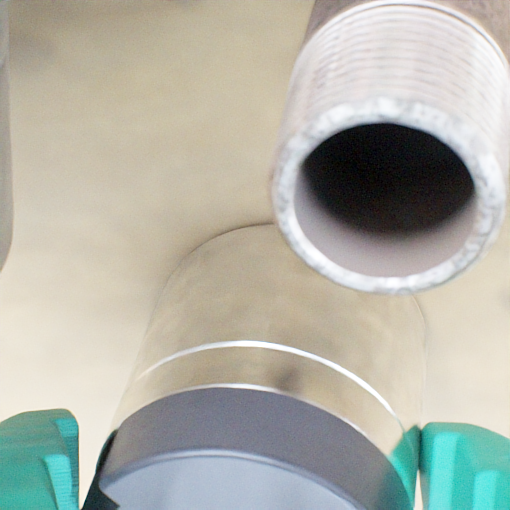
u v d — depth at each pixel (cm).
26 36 12.9
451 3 9.4
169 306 13.1
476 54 9.0
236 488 10.8
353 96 8.3
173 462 10.8
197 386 11.4
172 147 13.4
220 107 13.0
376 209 9.7
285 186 8.6
